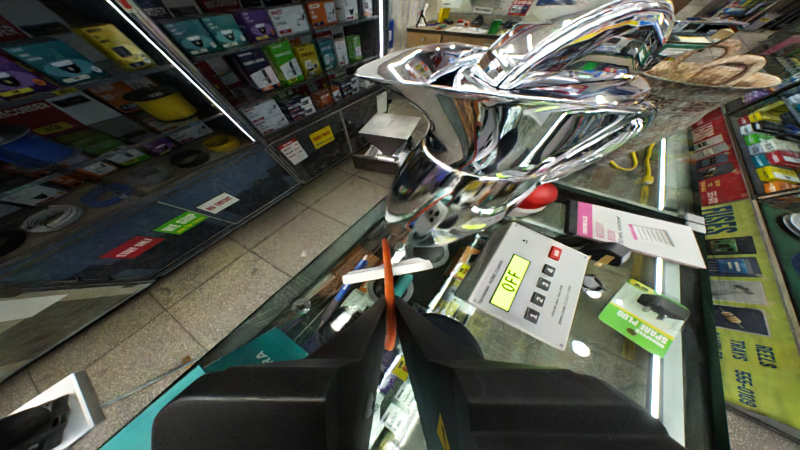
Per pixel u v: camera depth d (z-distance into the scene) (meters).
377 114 1.366
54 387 0.186
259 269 1.129
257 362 0.159
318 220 1.332
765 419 0.627
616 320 0.216
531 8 1.565
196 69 0.623
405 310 0.079
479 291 0.198
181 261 1.099
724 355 0.733
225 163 0.906
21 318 0.707
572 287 0.214
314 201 1.438
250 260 1.165
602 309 0.224
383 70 0.064
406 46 1.887
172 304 1.024
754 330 0.720
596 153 0.136
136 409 0.783
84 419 0.172
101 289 0.854
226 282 1.088
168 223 0.912
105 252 0.797
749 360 0.685
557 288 0.211
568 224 0.286
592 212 0.297
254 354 0.165
